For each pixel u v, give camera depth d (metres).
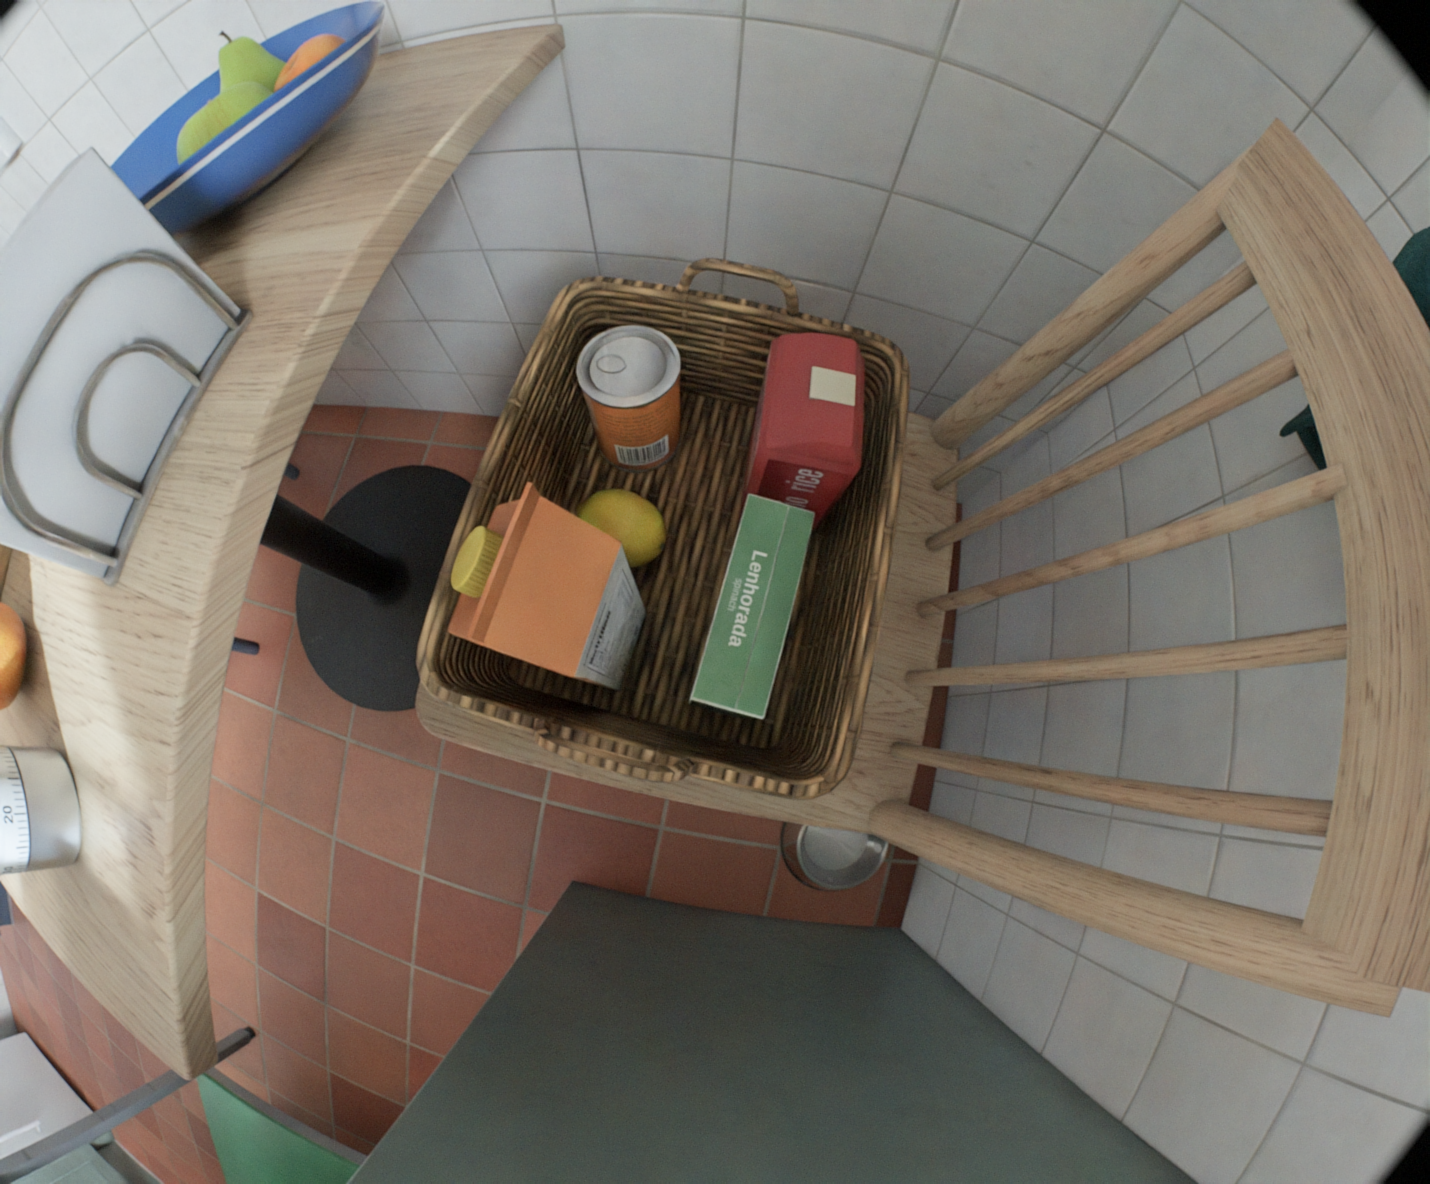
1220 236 0.250
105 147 0.226
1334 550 0.197
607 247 0.527
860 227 0.433
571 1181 0.201
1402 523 0.070
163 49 0.147
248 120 0.130
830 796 0.420
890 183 0.371
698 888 0.822
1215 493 0.335
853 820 0.416
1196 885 0.274
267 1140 0.471
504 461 0.354
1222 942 0.104
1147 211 0.277
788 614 0.290
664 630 0.440
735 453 0.471
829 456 0.309
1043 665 0.280
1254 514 0.149
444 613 0.322
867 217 0.419
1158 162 0.225
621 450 0.429
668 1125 0.277
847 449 0.301
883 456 0.355
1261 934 0.090
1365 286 0.065
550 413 0.402
